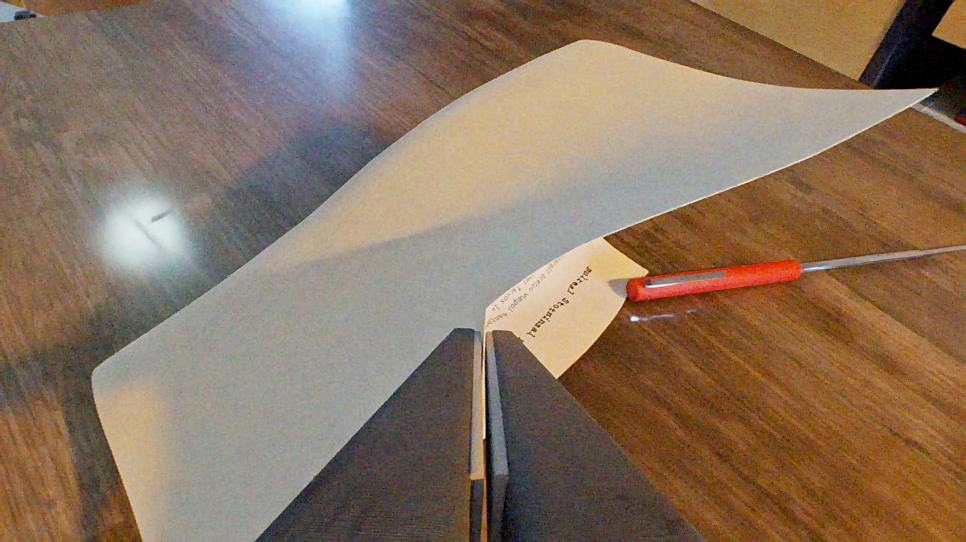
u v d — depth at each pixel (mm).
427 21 490
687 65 496
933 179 416
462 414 66
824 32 799
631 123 179
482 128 199
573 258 298
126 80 369
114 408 189
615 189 149
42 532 183
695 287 291
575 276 293
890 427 256
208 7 456
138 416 184
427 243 176
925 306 316
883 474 239
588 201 151
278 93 381
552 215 155
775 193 375
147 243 275
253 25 444
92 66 375
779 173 393
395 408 66
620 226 111
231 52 411
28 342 230
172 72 383
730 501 222
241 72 394
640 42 517
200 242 280
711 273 292
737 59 520
